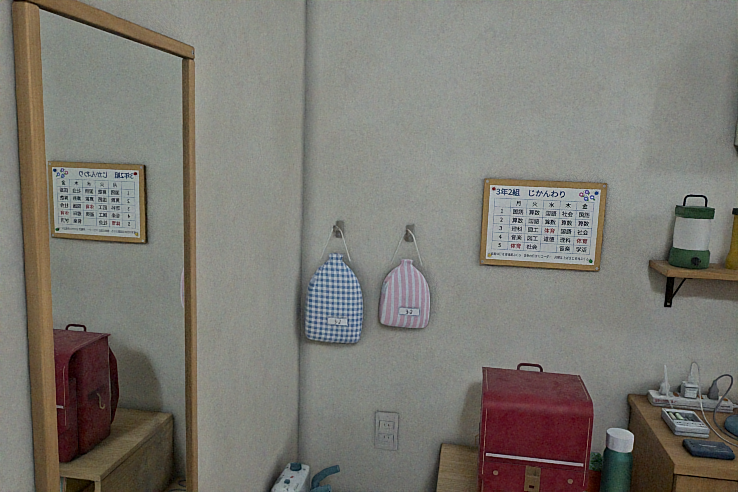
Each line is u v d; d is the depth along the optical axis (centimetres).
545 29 175.6
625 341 184.0
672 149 174.4
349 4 183.9
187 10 110.8
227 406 141.1
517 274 186.7
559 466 151.5
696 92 171.3
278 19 160.9
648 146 175.4
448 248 189.1
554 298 185.8
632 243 179.8
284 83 169.1
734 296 177.1
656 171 175.9
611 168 177.9
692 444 149.4
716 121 171.5
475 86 181.1
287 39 169.5
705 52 169.5
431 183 187.2
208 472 132.4
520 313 188.2
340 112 188.9
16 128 71.1
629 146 176.2
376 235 192.4
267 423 171.6
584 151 178.5
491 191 183.0
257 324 158.4
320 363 201.5
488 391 154.9
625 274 181.3
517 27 176.8
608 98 175.4
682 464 143.1
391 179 189.1
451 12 179.3
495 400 152.8
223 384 137.9
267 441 172.6
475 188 185.2
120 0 90.0
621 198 178.6
